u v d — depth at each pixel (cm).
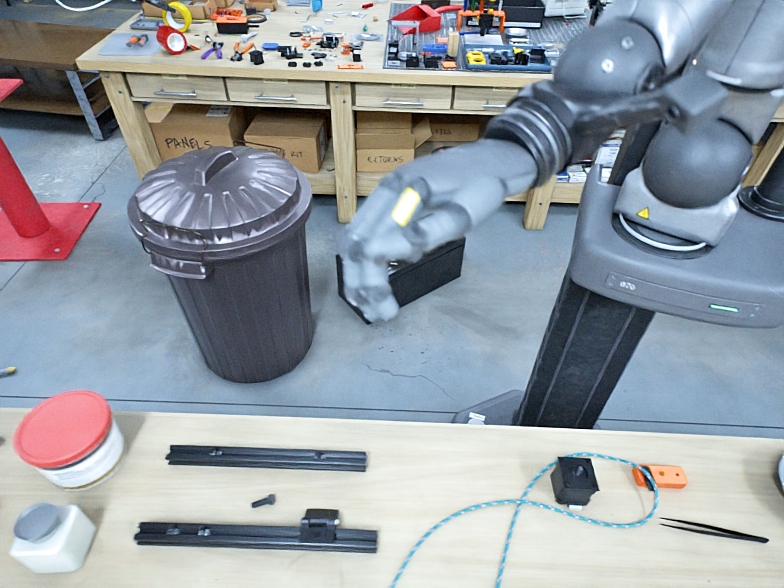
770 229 73.1
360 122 256.5
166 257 137.9
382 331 203.7
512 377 188.6
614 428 174.1
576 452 70.0
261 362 175.9
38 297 213.4
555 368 113.4
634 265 67.9
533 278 228.9
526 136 34.3
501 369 191.2
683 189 62.9
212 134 239.3
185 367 188.8
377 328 204.9
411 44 223.8
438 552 60.3
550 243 247.7
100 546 60.1
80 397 64.8
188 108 246.8
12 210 229.5
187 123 235.8
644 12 36.7
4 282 219.5
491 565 59.4
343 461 66.1
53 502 63.7
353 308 210.6
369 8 262.1
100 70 208.1
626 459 69.5
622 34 35.5
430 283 216.5
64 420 62.4
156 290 218.0
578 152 36.0
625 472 68.1
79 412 63.2
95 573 58.1
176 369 188.0
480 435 71.6
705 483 67.4
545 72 203.2
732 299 66.1
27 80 331.2
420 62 208.6
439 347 198.3
